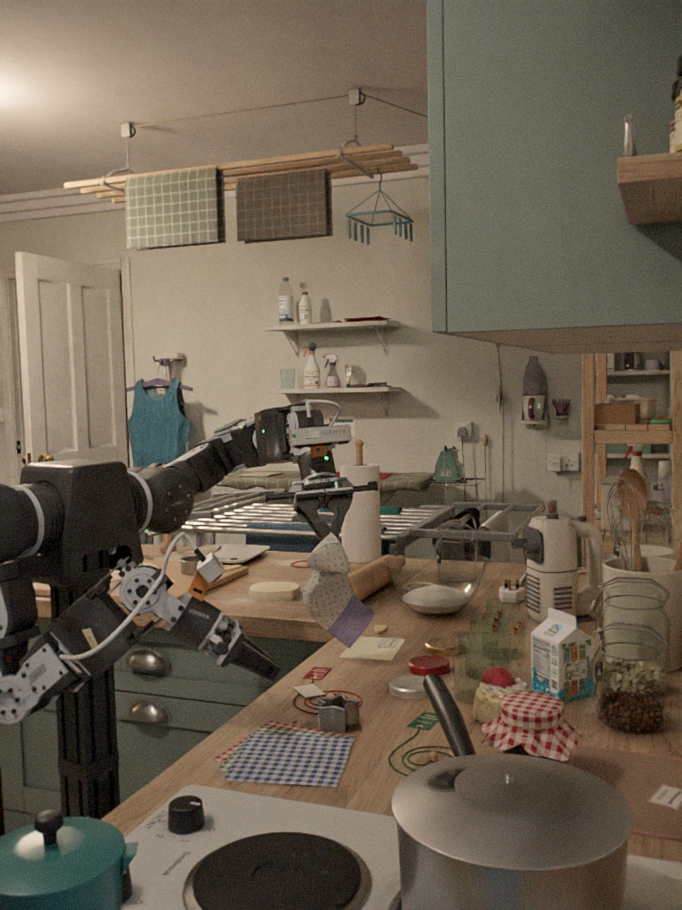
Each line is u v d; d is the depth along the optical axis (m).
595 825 0.624
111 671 1.285
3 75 3.138
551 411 4.148
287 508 2.876
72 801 1.273
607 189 0.889
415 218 4.297
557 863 0.586
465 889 0.599
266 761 1.009
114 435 4.891
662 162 0.676
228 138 4.005
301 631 1.612
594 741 1.048
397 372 4.399
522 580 1.879
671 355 3.317
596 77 0.883
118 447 4.919
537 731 0.910
